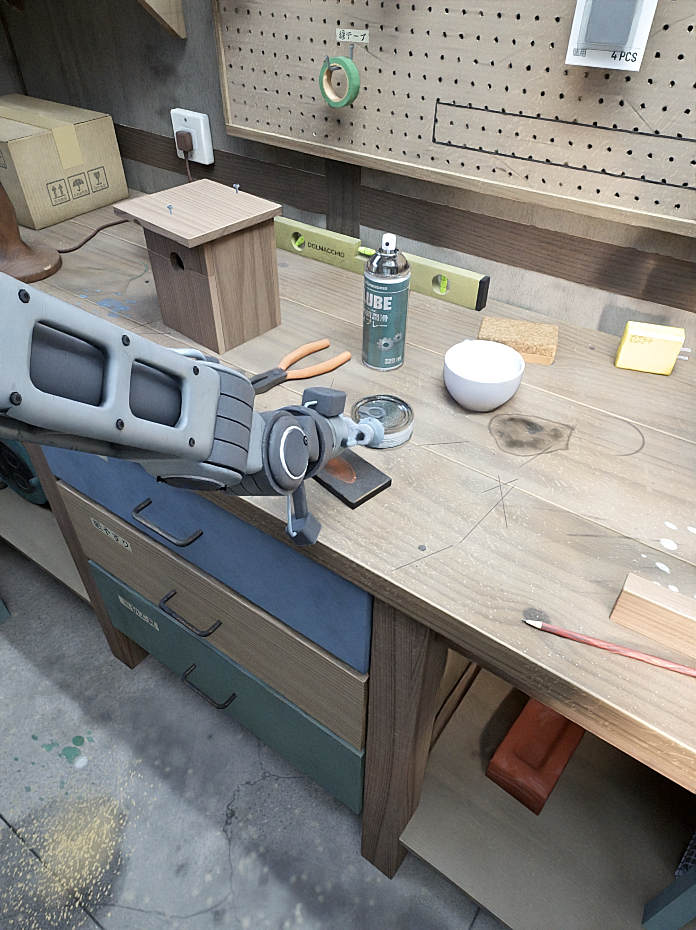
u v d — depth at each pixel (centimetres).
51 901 114.8
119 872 117.9
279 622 87.0
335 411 61.4
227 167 125.8
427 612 61.1
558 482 72.5
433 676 77.4
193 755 133.4
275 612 84.6
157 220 82.7
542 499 70.6
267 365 90.8
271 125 110.3
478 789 110.5
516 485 72.1
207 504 79.5
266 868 118.3
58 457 101.0
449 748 115.7
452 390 80.8
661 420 81.3
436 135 94.1
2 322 27.3
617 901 98.8
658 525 67.6
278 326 99.3
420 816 107.2
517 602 60.0
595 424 80.7
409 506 69.5
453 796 109.6
